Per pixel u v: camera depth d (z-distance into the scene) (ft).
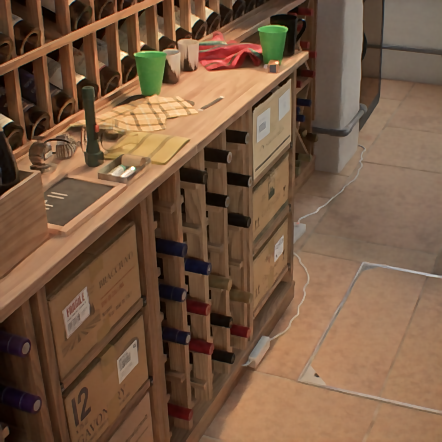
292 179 8.444
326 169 12.218
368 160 12.589
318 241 10.330
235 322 7.830
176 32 7.716
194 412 7.129
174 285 6.261
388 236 10.396
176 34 7.710
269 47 7.405
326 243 10.279
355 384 7.769
